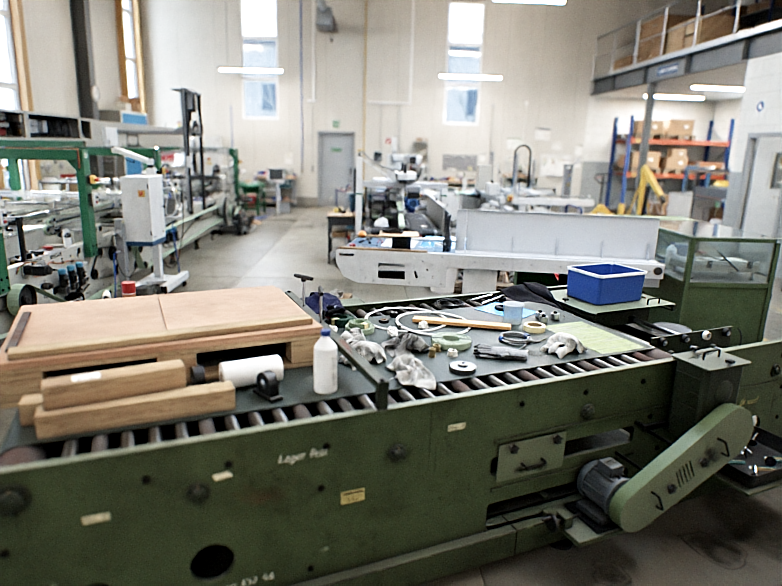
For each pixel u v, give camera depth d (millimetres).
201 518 1857
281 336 2365
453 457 2218
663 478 2313
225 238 10694
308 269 8212
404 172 7513
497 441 2281
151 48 15335
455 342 2711
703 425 2400
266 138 16031
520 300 3669
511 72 15807
